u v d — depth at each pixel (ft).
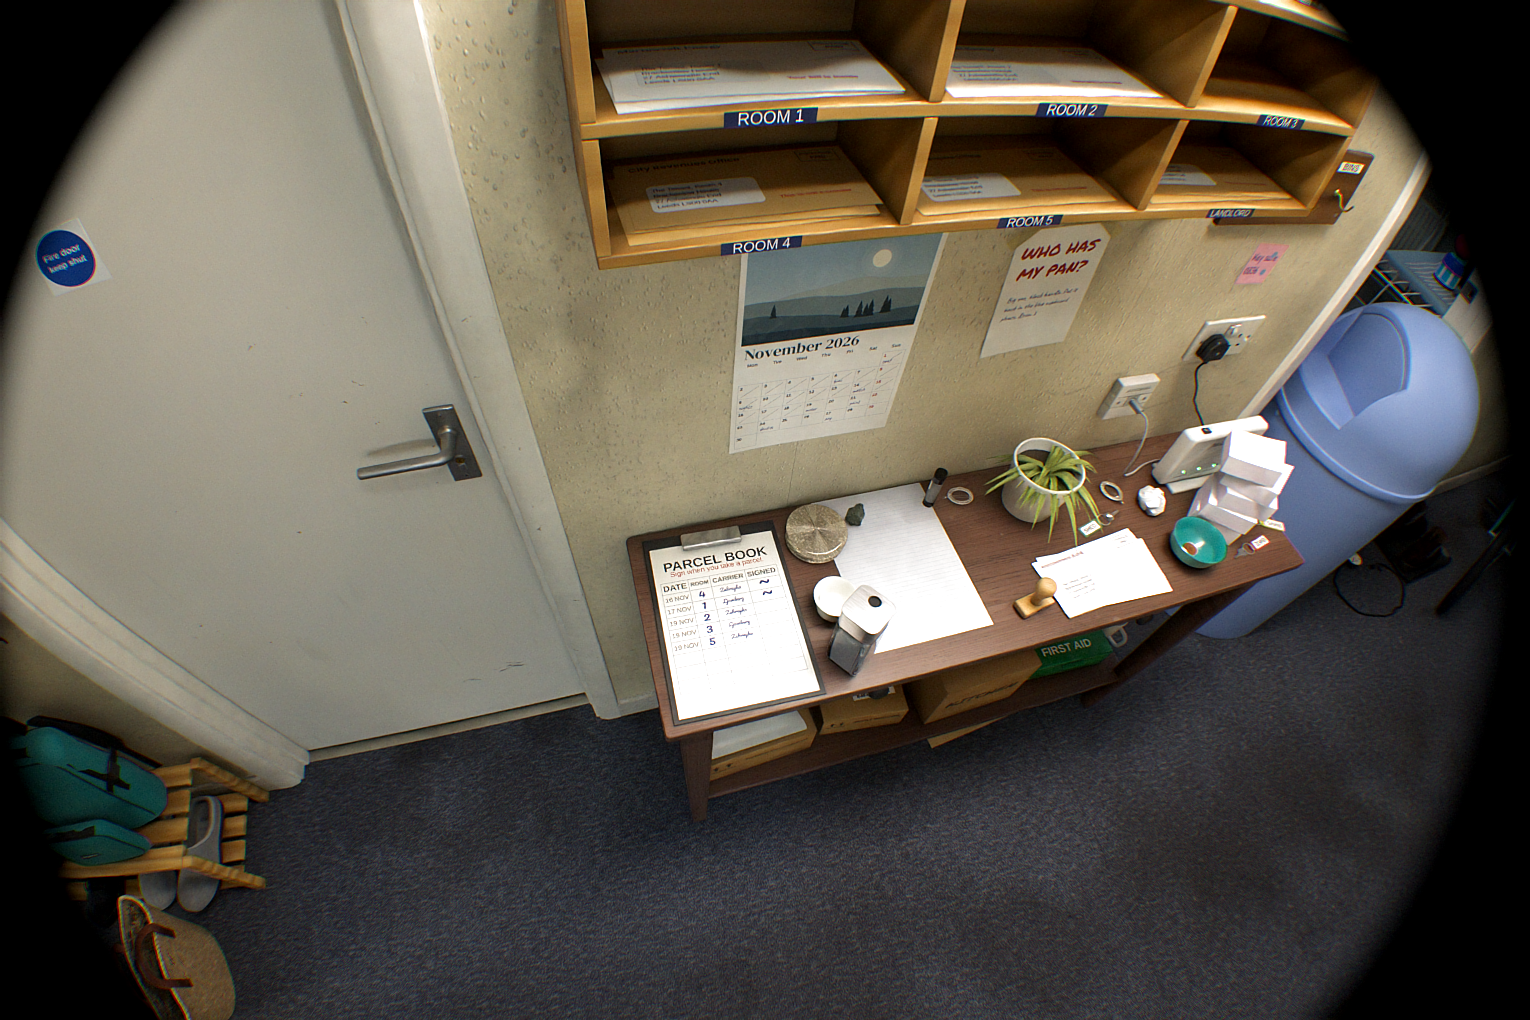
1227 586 3.691
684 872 5.073
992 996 4.634
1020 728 5.856
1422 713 5.999
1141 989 4.648
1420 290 5.646
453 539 3.691
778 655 3.316
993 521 3.876
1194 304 3.360
